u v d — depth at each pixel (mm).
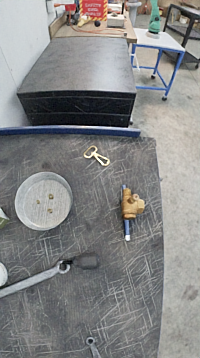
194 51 2818
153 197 409
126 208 354
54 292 316
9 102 606
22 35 554
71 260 333
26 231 369
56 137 476
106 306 307
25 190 385
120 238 369
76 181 422
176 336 920
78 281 329
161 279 331
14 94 633
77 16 1067
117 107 632
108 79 585
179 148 1609
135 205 362
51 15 790
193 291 1074
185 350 854
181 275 1134
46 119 711
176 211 1347
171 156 1565
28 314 290
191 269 1150
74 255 352
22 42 576
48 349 256
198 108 1898
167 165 1523
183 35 1702
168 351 865
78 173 431
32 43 672
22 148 460
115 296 317
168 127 1718
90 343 265
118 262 348
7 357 234
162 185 1440
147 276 334
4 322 275
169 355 847
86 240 366
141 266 344
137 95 1920
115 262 348
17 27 493
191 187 1438
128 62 654
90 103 618
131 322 291
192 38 1708
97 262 317
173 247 1227
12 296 305
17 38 525
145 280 331
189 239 1251
